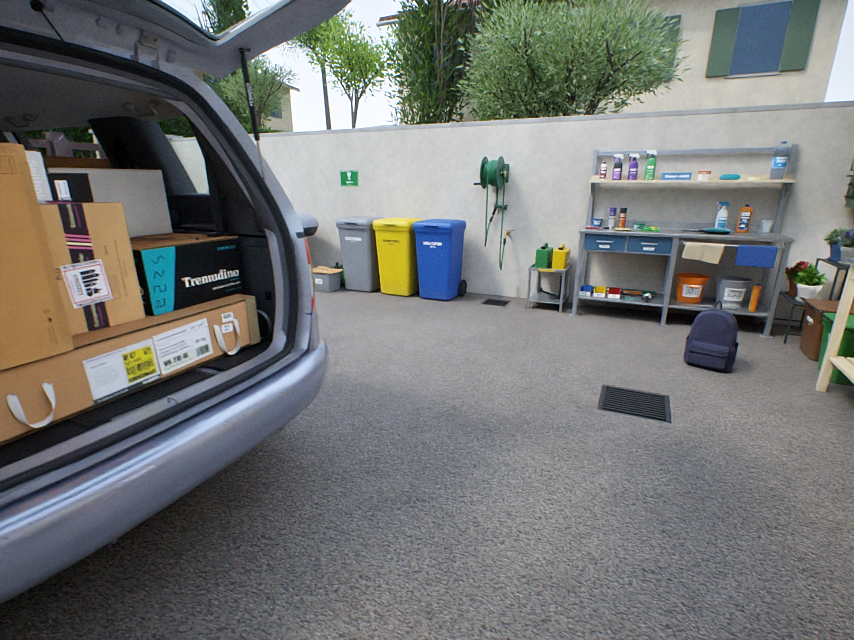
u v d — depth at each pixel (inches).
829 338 114.26
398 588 59.60
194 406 57.50
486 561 63.90
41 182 56.22
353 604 57.32
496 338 156.37
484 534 68.82
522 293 212.13
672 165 173.70
